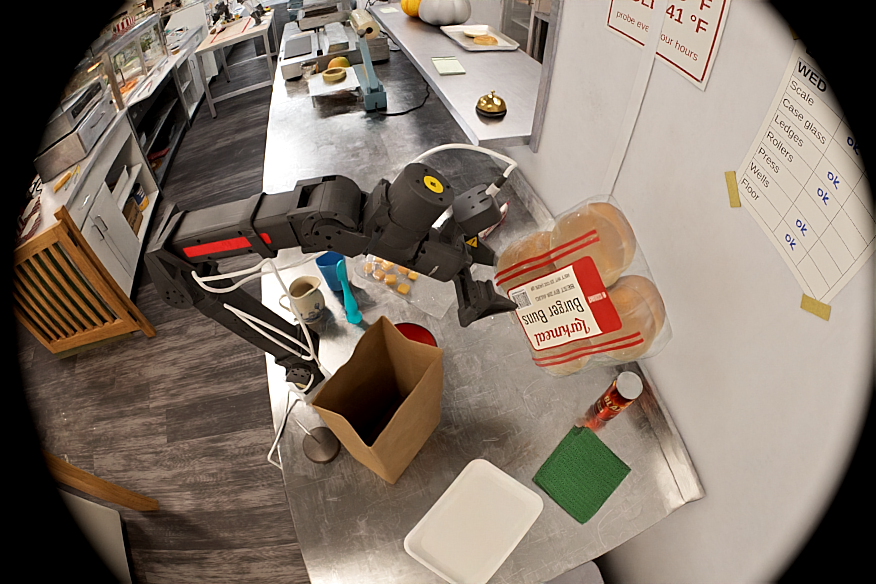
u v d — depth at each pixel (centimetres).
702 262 51.9
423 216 39.2
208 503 130.1
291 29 226.9
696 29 36.0
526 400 73.9
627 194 66.1
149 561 105.5
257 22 278.3
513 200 107.2
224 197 243.5
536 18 265.9
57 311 134.0
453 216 44.1
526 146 98.9
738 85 34.2
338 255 85.5
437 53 127.7
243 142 286.6
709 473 54.9
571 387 75.5
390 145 122.0
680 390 62.3
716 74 37.0
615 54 55.0
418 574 54.1
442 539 57.8
